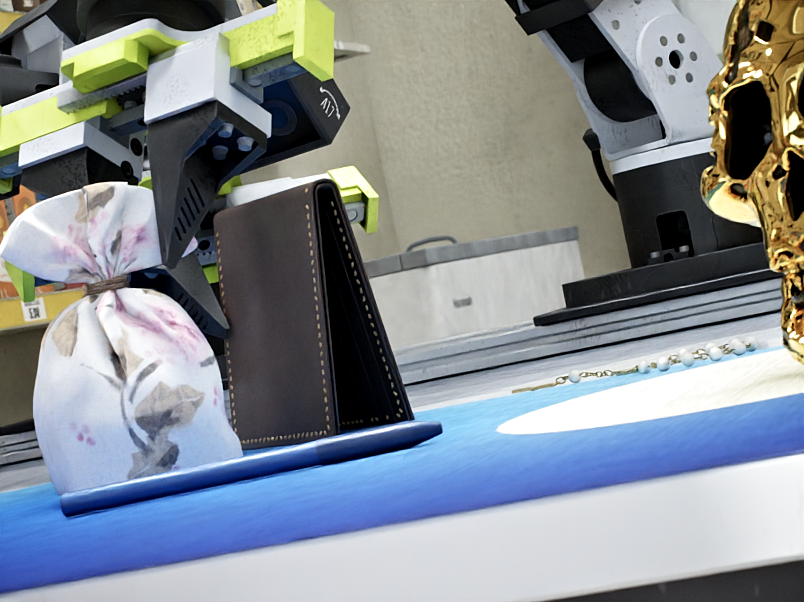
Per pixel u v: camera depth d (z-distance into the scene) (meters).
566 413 0.781
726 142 0.732
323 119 0.987
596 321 1.270
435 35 5.353
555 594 0.518
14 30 1.098
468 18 5.324
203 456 0.866
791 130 0.695
